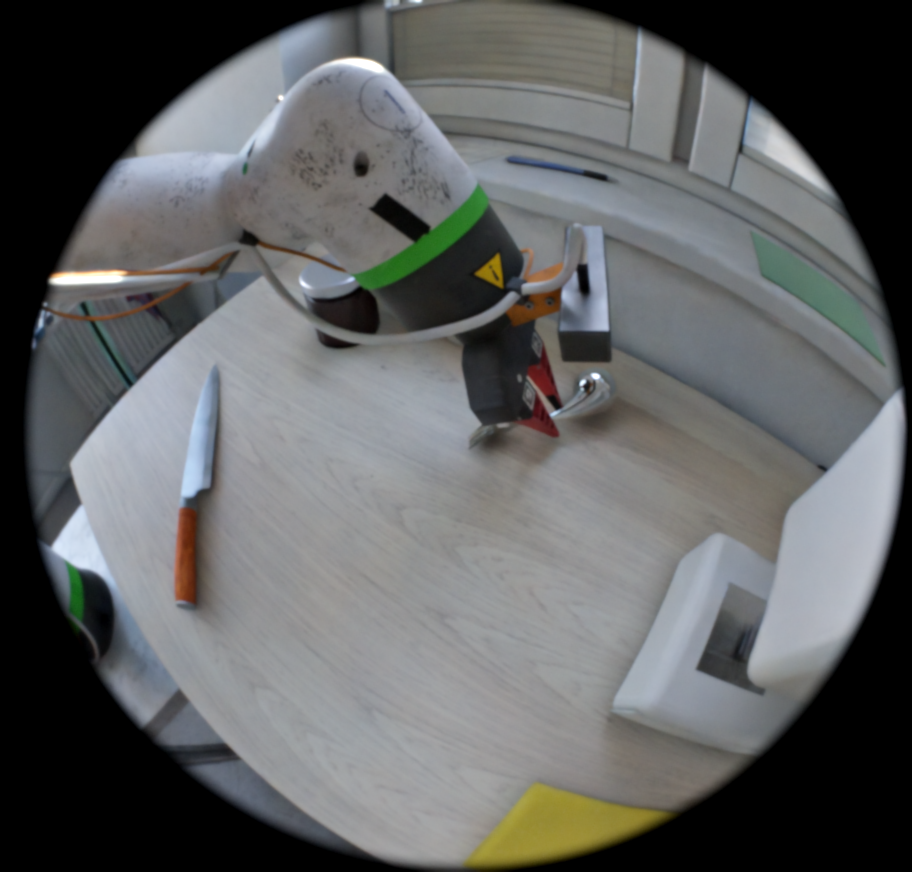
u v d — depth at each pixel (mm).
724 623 206
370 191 175
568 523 341
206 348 488
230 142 573
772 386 372
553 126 435
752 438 391
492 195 390
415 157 173
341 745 224
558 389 431
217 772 609
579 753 219
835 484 122
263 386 439
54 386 978
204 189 190
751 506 340
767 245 337
